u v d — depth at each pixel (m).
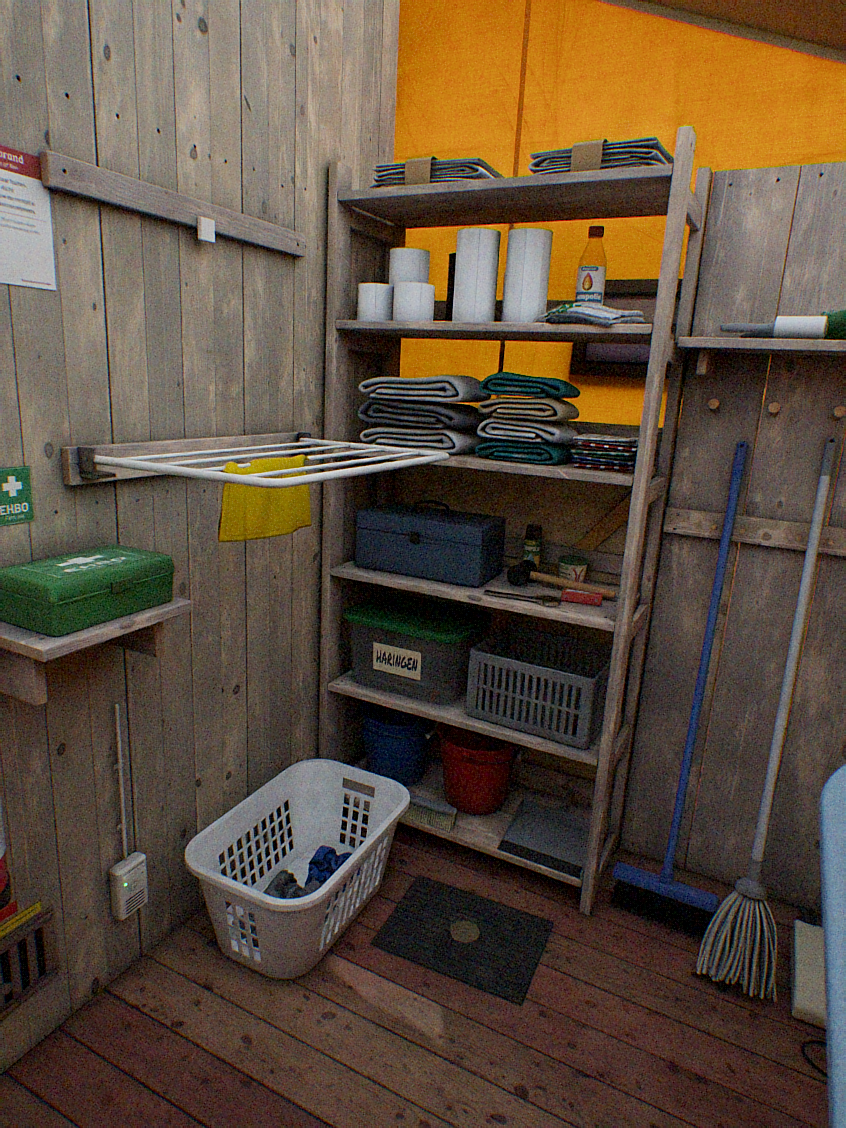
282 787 2.066
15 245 1.201
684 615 2.027
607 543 2.115
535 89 2.008
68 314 1.308
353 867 1.725
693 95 1.832
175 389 1.557
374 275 2.174
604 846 2.146
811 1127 1.427
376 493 2.392
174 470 1.243
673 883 1.948
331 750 2.317
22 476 1.278
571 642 2.146
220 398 1.682
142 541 1.544
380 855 1.940
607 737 1.834
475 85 2.084
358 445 1.832
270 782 2.035
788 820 2.007
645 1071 1.526
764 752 2.000
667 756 2.131
